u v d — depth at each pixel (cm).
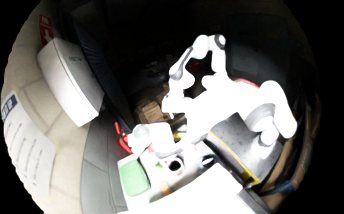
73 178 19.9
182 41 367.2
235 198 12.4
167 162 43.8
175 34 353.9
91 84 51.6
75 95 34.9
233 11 142.5
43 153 13.1
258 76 190.7
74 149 30.0
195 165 45.8
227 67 285.6
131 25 272.9
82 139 39.4
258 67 179.2
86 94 40.0
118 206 28.6
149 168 52.0
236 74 264.3
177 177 43.3
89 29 109.6
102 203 22.6
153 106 195.4
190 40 369.4
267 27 90.6
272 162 30.7
